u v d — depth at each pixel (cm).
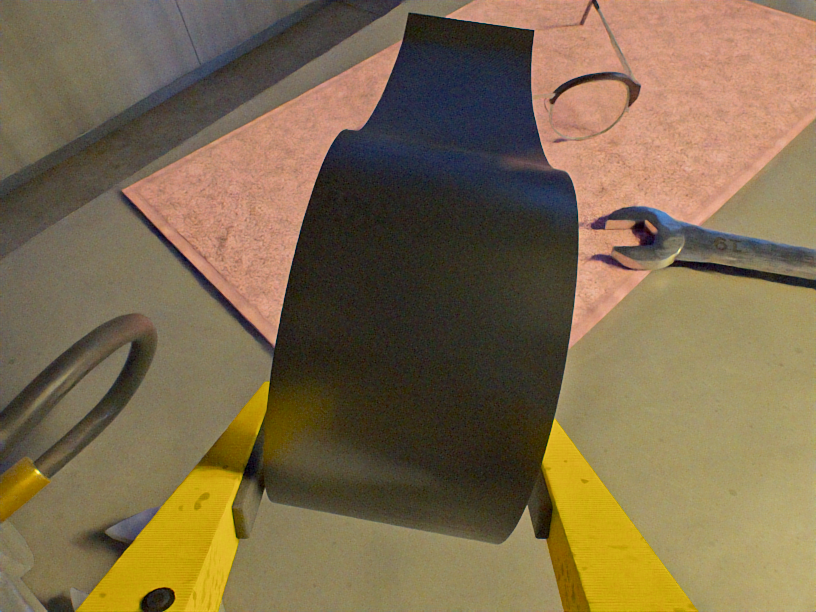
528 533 25.4
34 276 37.1
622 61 40.2
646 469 26.7
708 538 24.7
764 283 32.4
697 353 30.1
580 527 8.0
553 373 8.0
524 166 10.0
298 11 230.6
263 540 26.0
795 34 46.2
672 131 40.2
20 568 23.8
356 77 47.3
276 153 42.1
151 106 203.1
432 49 17.4
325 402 8.2
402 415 8.2
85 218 40.0
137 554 7.5
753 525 24.9
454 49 17.5
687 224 34.0
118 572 7.3
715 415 28.0
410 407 8.1
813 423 27.4
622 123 41.2
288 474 8.9
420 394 8.1
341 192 8.6
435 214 8.5
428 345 8.0
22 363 33.0
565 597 7.9
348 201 8.5
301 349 8.0
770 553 24.2
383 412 8.2
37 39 168.3
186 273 36.2
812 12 48.8
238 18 212.8
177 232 37.9
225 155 42.4
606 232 35.0
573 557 7.6
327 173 8.8
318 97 46.0
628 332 31.2
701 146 39.1
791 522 24.8
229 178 40.8
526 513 25.9
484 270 8.2
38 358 33.1
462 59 17.2
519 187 9.2
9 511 24.7
